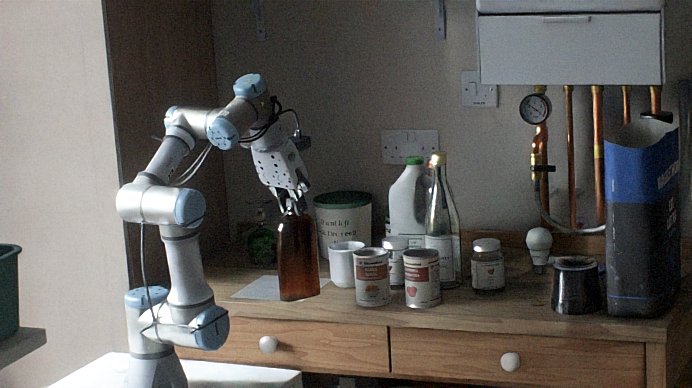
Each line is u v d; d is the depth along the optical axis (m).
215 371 3.347
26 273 3.757
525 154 3.750
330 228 3.799
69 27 3.558
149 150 3.712
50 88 3.614
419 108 3.825
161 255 3.778
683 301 3.335
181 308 3.099
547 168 3.574
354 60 3.860
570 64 3.349
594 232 3.592
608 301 3.261
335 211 3.781
